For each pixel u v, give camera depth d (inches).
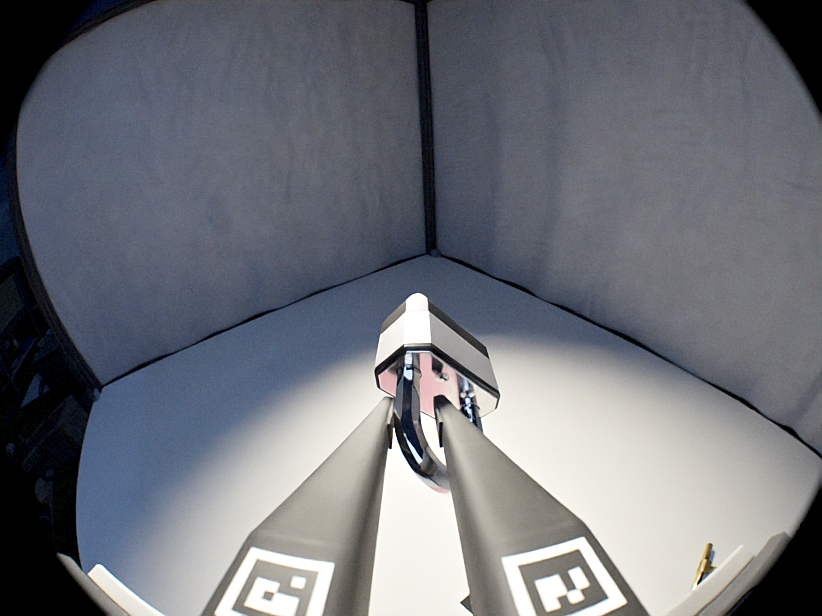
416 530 10.86
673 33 8.12
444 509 11.82
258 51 16.98
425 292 31.81
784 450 6.31
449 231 38.62
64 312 12.58
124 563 4.70
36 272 8.71
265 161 22.91
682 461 10.83
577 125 18.71
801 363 6.84
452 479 2.22
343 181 29.24
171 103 14.31
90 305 15.11
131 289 18.13
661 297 18.47
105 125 10.60
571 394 17.67
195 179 19.22
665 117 12.65
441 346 4.40
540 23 16.00
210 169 20.03
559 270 26.36
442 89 28.30
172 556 7.00
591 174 19.96
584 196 21.37
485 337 24.24
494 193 29.59
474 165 30.54
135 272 17.87
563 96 18.37
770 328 9.86
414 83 28.91
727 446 10.05
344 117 25.76
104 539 5.13
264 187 23.94
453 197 35.43
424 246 41.70
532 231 27.99
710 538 5.69
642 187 16.64
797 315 7.41
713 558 4.47
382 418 3.33
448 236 39.16
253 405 17.91
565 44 15.44
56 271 11.14
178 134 16.18
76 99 6.71
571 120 18.88
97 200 12.97
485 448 2.45
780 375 8.96
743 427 10.50
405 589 8.17
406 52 26.15
